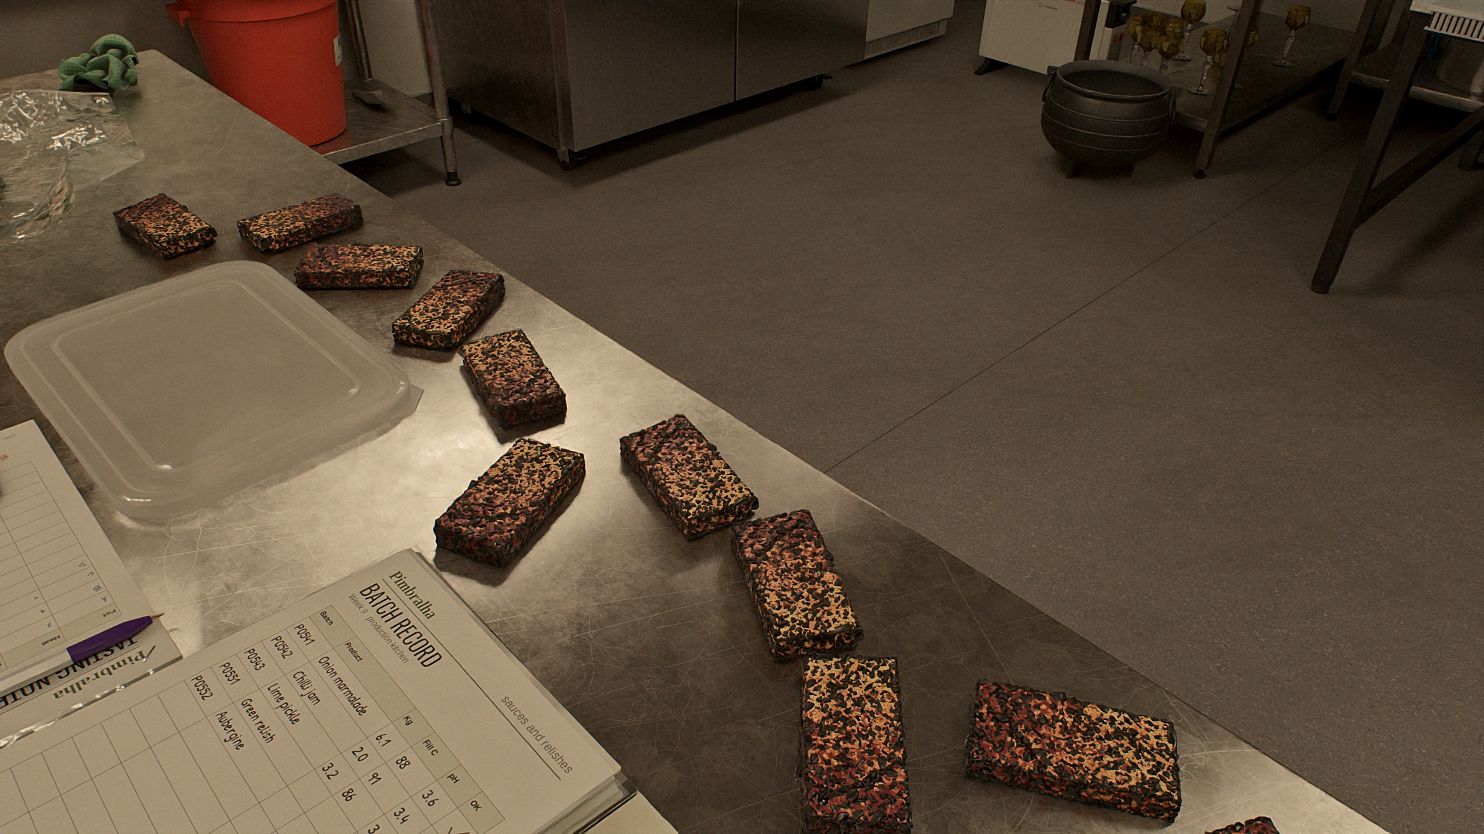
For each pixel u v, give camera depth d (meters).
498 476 0.692
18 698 0.557
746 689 0.575
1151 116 3.159
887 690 0.555
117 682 0.567
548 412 0.774
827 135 3.643
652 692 0.572
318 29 2.792
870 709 0.545
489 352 0.814
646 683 0.577
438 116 3.127
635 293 2.728
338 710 0.533
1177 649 1.776
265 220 0.993
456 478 0.716
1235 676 1.731
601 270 2.826
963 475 2.145
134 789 0.495
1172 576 1.918
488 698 0.541
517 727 0.527
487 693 0.543
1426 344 2.588
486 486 0.683
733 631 0.609
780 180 3.326
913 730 0.555
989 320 2.646
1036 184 3.334
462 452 0.740
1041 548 1.973
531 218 3.077
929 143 3.599
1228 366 2.492
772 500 0.703
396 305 0.903
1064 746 0.528
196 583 0.632
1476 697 1.702
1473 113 3.300
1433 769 1.589
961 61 4.334
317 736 0.520
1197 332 2.616
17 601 0.614
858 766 0.516
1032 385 2.414
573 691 0.572
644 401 0.793
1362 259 2.953
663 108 3.307
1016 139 3.643
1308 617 1.840
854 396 2.366
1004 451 2.212
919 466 2.166
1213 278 2.846
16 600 0.614
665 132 3.642
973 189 3.295
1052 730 0.536
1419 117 3.894
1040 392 2.391
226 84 2.802
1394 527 2.036
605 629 0.608
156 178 1.109
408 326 0.843
